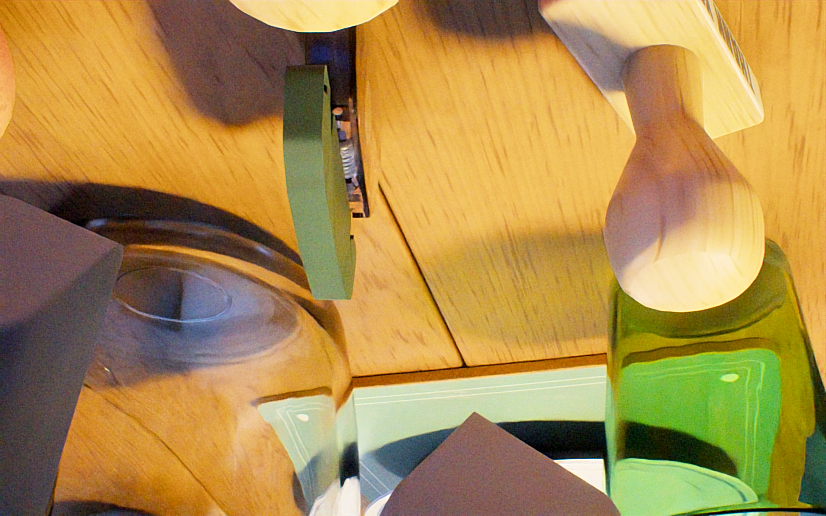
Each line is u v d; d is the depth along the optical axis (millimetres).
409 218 298
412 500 65
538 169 275
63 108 256
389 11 224
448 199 289
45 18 226
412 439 445
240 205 294
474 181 281
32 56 238
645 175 184
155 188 287
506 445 83
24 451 79
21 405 71
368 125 220
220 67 241
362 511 566
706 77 213
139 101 253
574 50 207
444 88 247
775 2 216
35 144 269
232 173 280
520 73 241
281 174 280
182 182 285
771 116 252
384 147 268
